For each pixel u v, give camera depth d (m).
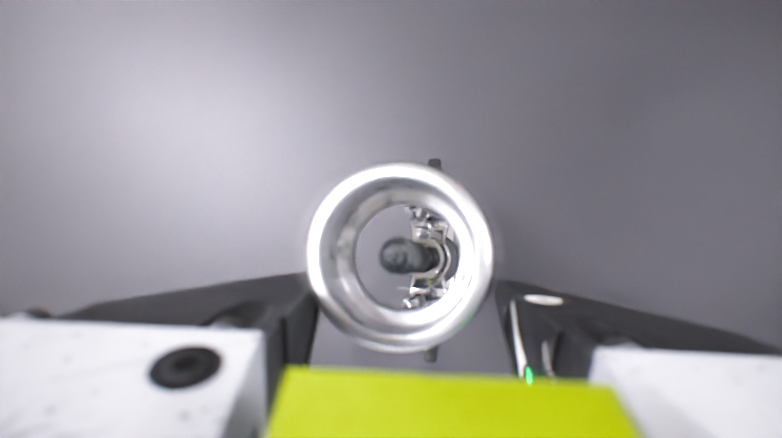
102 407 0.056
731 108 0.252
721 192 0.249
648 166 0.255
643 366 0.067
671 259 0.250
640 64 0.260
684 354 0.069
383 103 0.279
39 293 0.301
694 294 0.247
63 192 0.305
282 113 0.288
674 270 0.249
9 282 0.305
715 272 0.247
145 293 0.291
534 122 0.266
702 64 0.256
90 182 0.303
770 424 0.058
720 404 0.061
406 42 0.280
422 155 0.273
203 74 0.297
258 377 0.068
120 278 0.294
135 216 0.296
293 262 0.279
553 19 0.269
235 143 0.291
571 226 0.259
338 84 0.284
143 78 0.303
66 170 0.306
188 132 0.296
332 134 0.282
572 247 0.258
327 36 0.288
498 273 0.262
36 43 0.316
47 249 0.303
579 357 0.076
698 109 0.254
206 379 0.060
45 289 0.301
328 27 0.288
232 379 0.061
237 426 0.059
